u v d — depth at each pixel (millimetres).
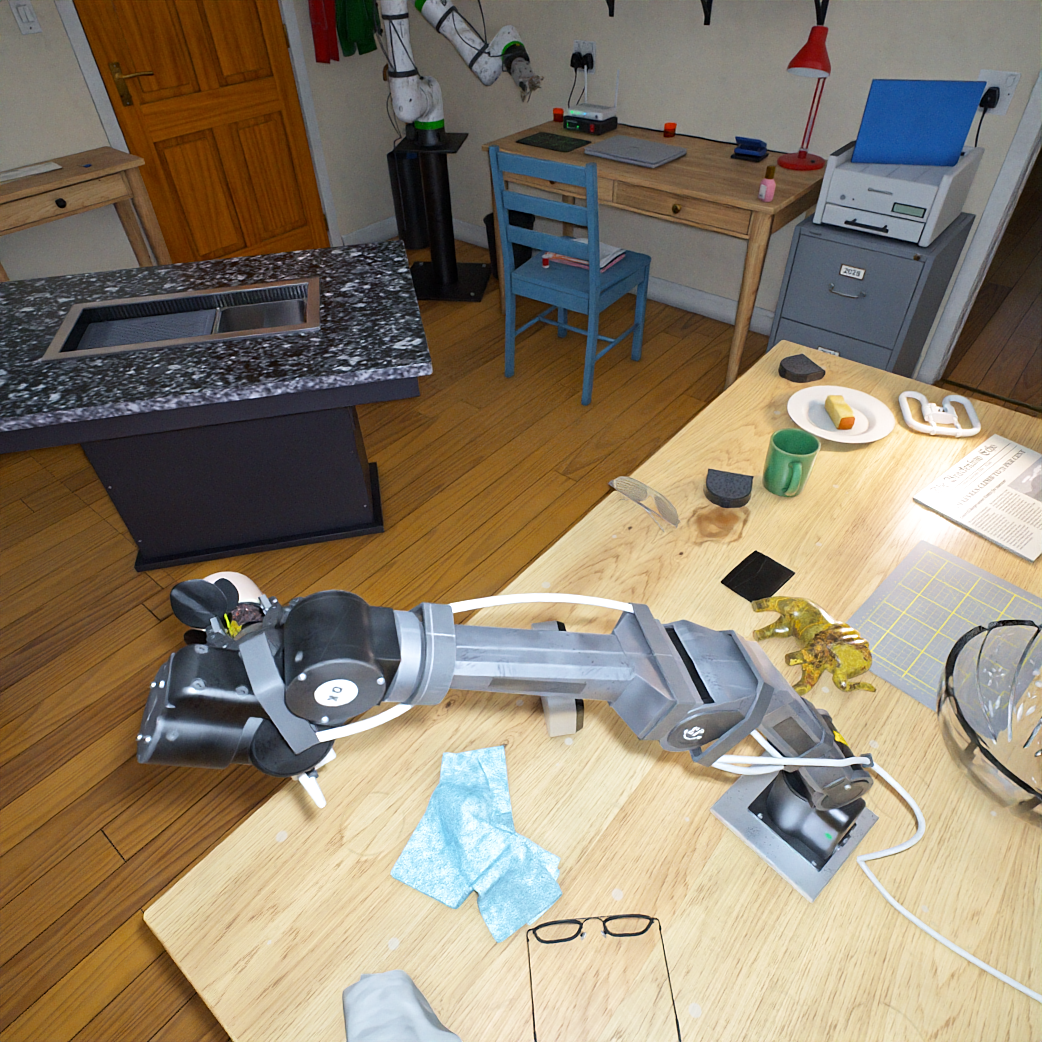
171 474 2022
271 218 3569
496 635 464
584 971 708
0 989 1373
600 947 724
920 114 2190
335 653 386
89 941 1431
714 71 2757
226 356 1727
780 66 2602
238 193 3379
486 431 2706
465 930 739
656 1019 677
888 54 2377
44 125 2691
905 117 2204
